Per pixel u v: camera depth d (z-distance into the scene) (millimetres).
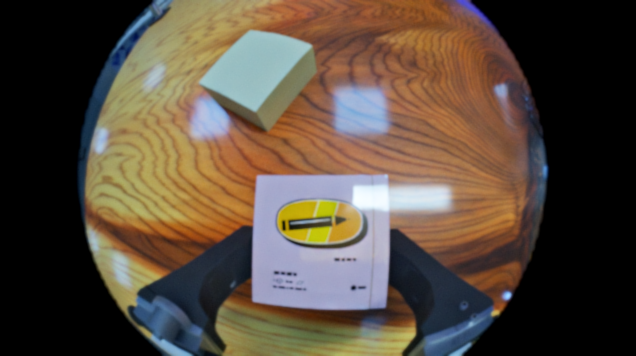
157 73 235
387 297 136
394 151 165
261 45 165
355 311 136
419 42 193
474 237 137
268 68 156
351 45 199
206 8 274
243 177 173
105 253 172
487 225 138
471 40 192
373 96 179
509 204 137
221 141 185
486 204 142
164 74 230
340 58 195
